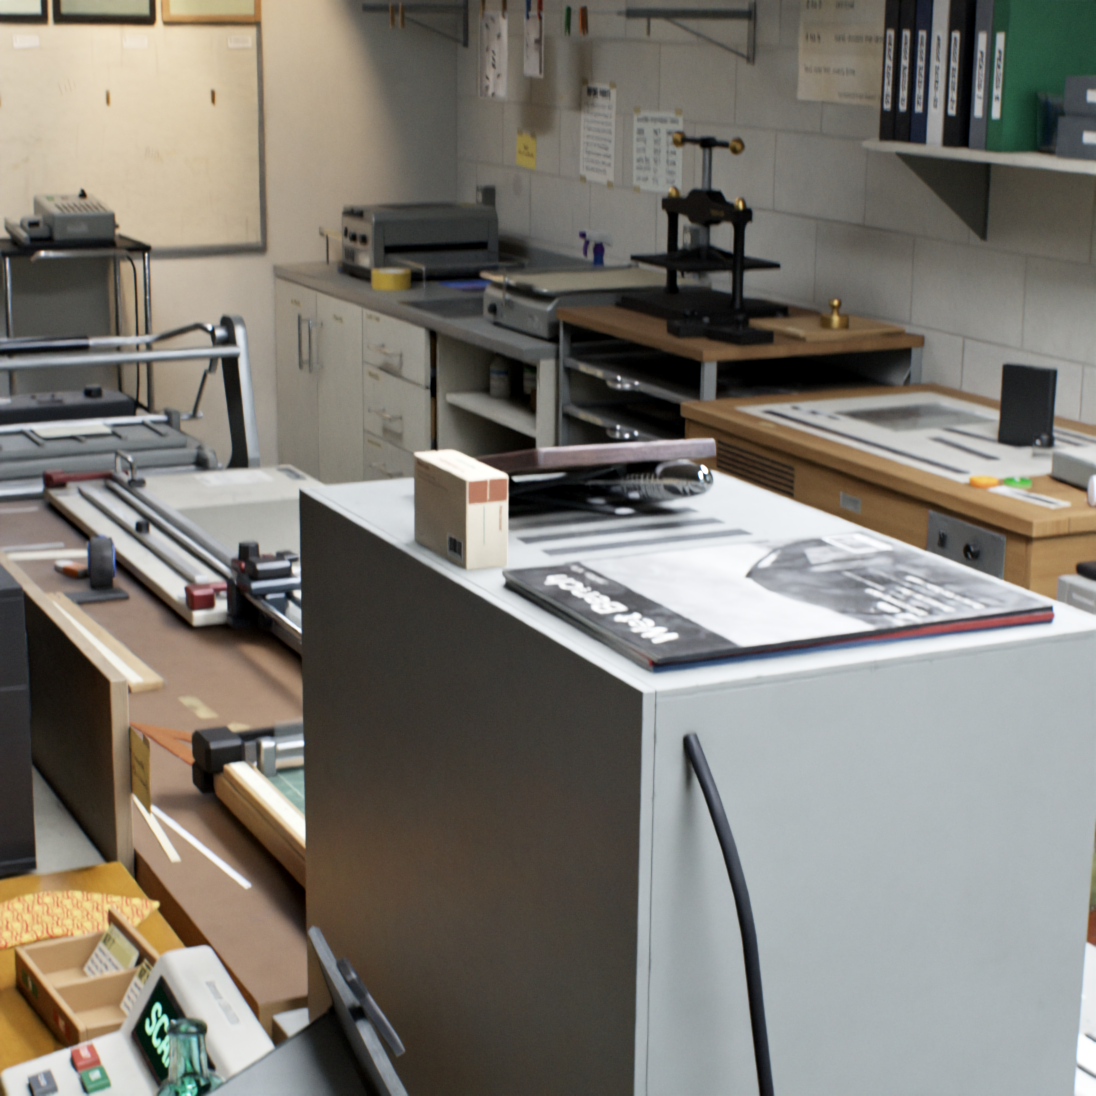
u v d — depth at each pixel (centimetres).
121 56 665.2
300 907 204.7
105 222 636.9
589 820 127.3
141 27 665.9
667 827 122.3
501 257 693.4
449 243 665.4
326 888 171.6
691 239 578.5
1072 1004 139.0
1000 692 130.6
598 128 629.2
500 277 572.6
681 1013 125.6
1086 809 135.8
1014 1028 137.3
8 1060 174.7
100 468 389.7
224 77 680.5
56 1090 163.0
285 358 700.8
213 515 347.2
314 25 690.8
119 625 296.0
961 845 132.0
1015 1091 138.5
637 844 122.0
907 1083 134.4
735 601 133.7
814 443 423.8
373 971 163.6
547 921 134.0
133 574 322.3
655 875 122.6
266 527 339.7
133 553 323.5
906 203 497.4
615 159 622.0
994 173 467.5
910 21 445.6
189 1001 162.2
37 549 336.3
